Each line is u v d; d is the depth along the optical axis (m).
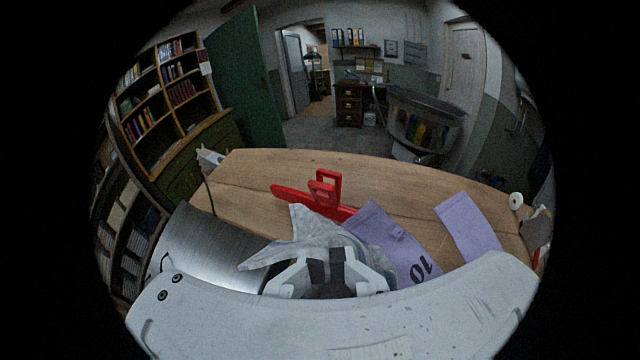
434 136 0.871
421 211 0.239
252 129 1.740
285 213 0.271
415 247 0.190
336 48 1.489
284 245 0.132
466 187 0.258
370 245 0.207
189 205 0.218
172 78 0.495
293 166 0.358
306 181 0.319
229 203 0.303
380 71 1.646
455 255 0.172
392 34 1.014
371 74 1.750
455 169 1.057
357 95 1.771
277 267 0.168
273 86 2.330
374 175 0.310
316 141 2.055
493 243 0.149
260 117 1.558
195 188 1.089
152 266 0.125
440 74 0.984
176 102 0.704
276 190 0.272
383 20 0.834
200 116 1.214
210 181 0.373
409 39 0.935
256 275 0.136
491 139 0.503
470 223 0.196
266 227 0.255
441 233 0.204
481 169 0.730
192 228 0.182
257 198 0.303
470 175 0.836
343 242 0.109
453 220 0.210
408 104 0.839
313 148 1.937
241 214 0.279
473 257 0.153
